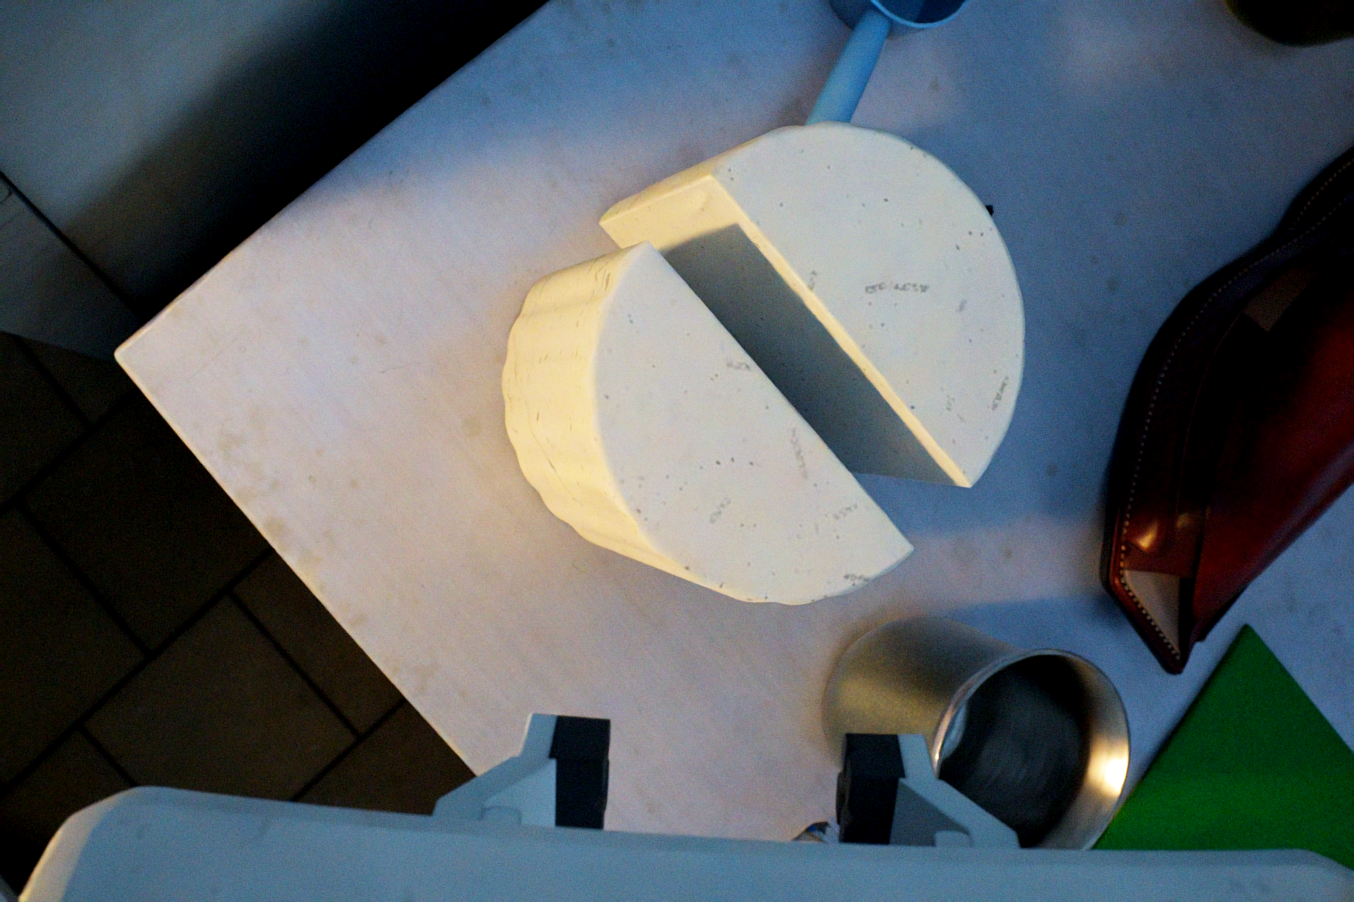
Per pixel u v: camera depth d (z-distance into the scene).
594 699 0.518
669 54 0.518
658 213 0.452
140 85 0.386
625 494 0.391
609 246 0.513
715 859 0.194
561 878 0.188
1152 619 0.563
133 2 0.307
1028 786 0.508
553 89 0.504
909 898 0.187
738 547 0.402
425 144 0.490
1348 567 0.637
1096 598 0.588
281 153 0.798
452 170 0.494
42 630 1.276
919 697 0.477
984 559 0.569
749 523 0.403
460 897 0.183
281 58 0.521
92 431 1.286
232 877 0.183
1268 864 0.194
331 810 0.200
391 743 1.390
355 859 0.189
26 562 1.269
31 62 0.287
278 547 0.480
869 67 0.502
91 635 1.291
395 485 0.492
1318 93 0.621
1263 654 0.616
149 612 1.309
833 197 0.407
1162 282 0.593
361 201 0.484
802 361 0.456
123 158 0.461
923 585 0.560
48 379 1.270
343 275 0.483
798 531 0.408
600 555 0.517
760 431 0.403
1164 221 0.593
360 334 0.486
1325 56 0.623
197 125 0.514
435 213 0.493
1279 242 0.597
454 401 0.498
